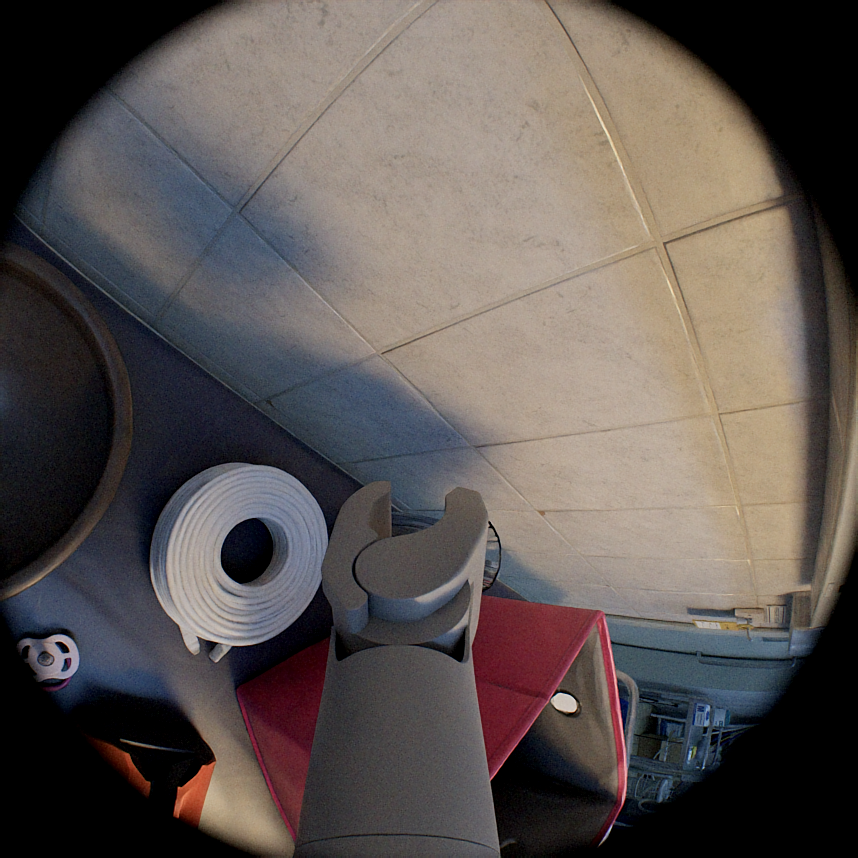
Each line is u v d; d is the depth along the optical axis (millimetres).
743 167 201
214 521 346
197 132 296
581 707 419
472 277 338
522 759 479
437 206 294
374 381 516
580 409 431
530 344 378
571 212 265
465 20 191
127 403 276
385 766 107
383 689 131
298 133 278
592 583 917
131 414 277
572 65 195
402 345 441
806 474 386
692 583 735
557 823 387
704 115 188
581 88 203
